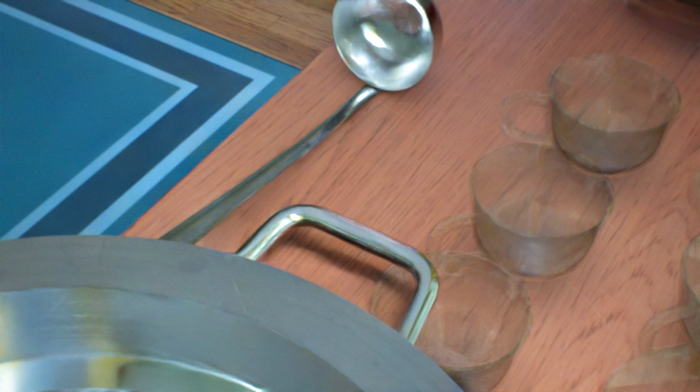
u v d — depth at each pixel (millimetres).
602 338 735
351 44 914
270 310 485
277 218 523
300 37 2295
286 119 876
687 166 855
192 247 509
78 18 2303
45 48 2230
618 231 804
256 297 489
